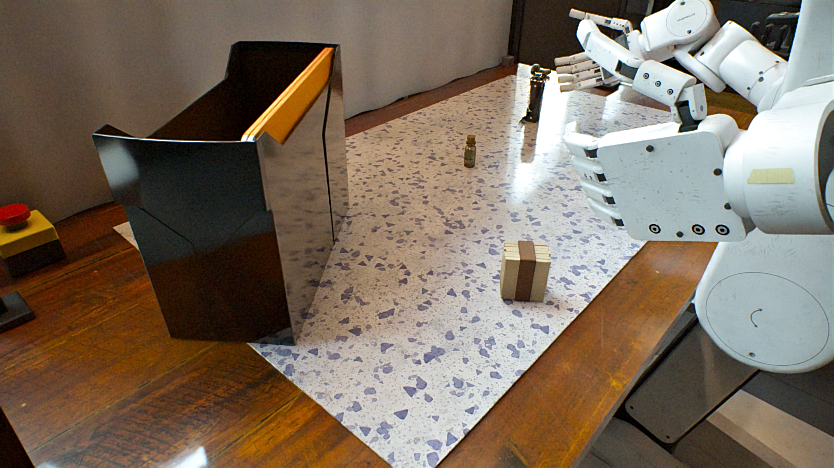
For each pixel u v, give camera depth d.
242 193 0.477
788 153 0.266
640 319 0.654
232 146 0.452
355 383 0.560
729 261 0.622
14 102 0.736
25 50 0.727
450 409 0.533
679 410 0.821
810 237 0.553
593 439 0.528
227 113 0.730
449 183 0.949
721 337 0.667
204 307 0.582
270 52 0.748
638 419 0.887
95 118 0.821
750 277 0.612
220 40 0.930
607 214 0.411
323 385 0.557
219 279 0.557
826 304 0.568
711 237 0.338
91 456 0.488
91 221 0.835
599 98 1.355
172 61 0.876
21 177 0.773
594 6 3.485
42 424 0.517
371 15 1.162
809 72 0.541
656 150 0.330
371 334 0.622
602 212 0.419
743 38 0.876
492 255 0.761
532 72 1.520
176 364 0.584
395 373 0.572
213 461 0.485
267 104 0.790
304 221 0.612
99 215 0.850
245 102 0.789
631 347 0.613
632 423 0.899
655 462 0.850
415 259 0.751
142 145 0.456
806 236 0.555
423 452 0.492
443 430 0.512
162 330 0.629
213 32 0.913
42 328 0.630
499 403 0.544
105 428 0.514
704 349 0.749
